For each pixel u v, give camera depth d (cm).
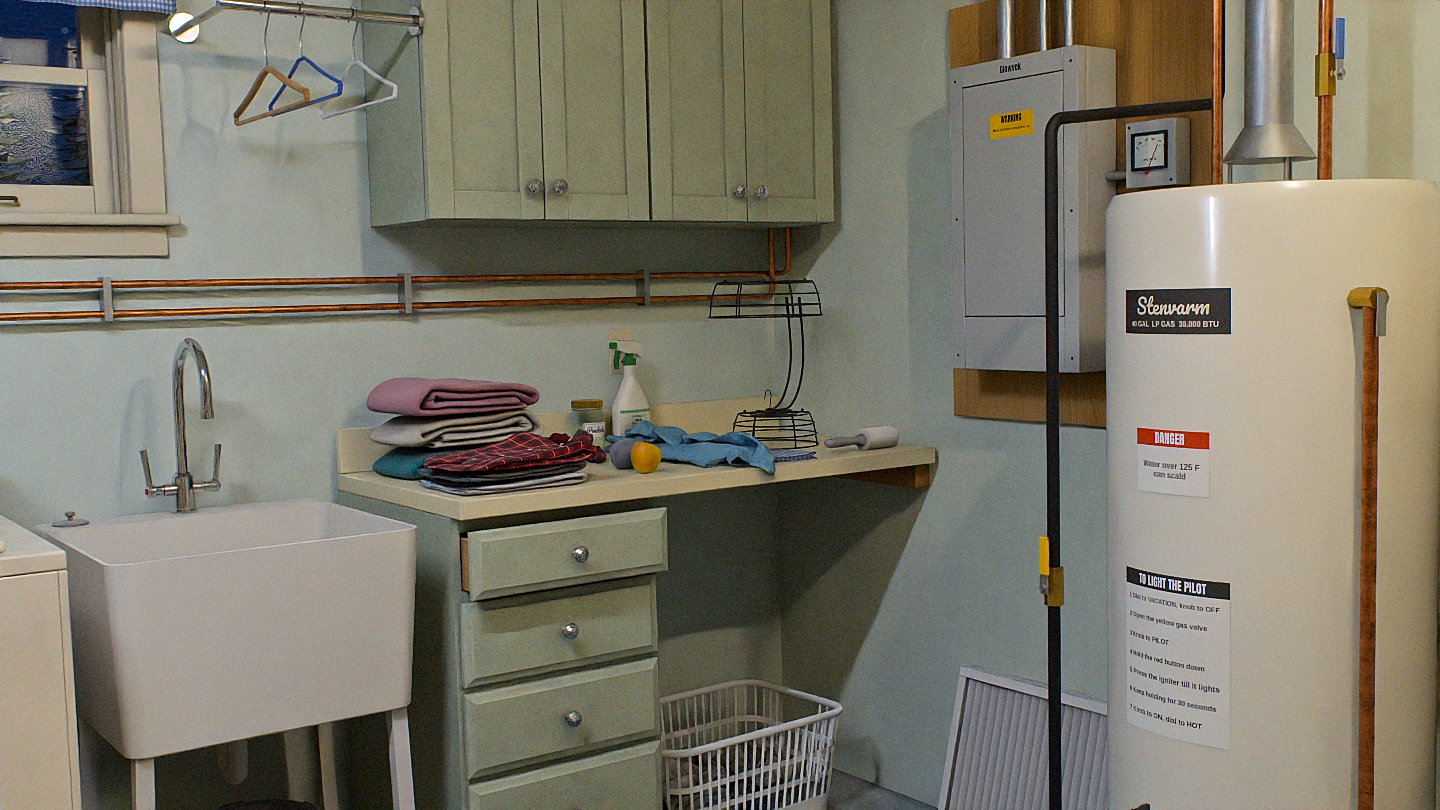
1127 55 297.4
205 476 312.0
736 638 398.3
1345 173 262.9
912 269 355.0
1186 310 224.0
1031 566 330.3
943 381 349.0
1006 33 315.3
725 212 350.4
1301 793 222.0
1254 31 236.0
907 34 350.9
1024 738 328.2
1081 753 314.6
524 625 289.4
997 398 332.8
